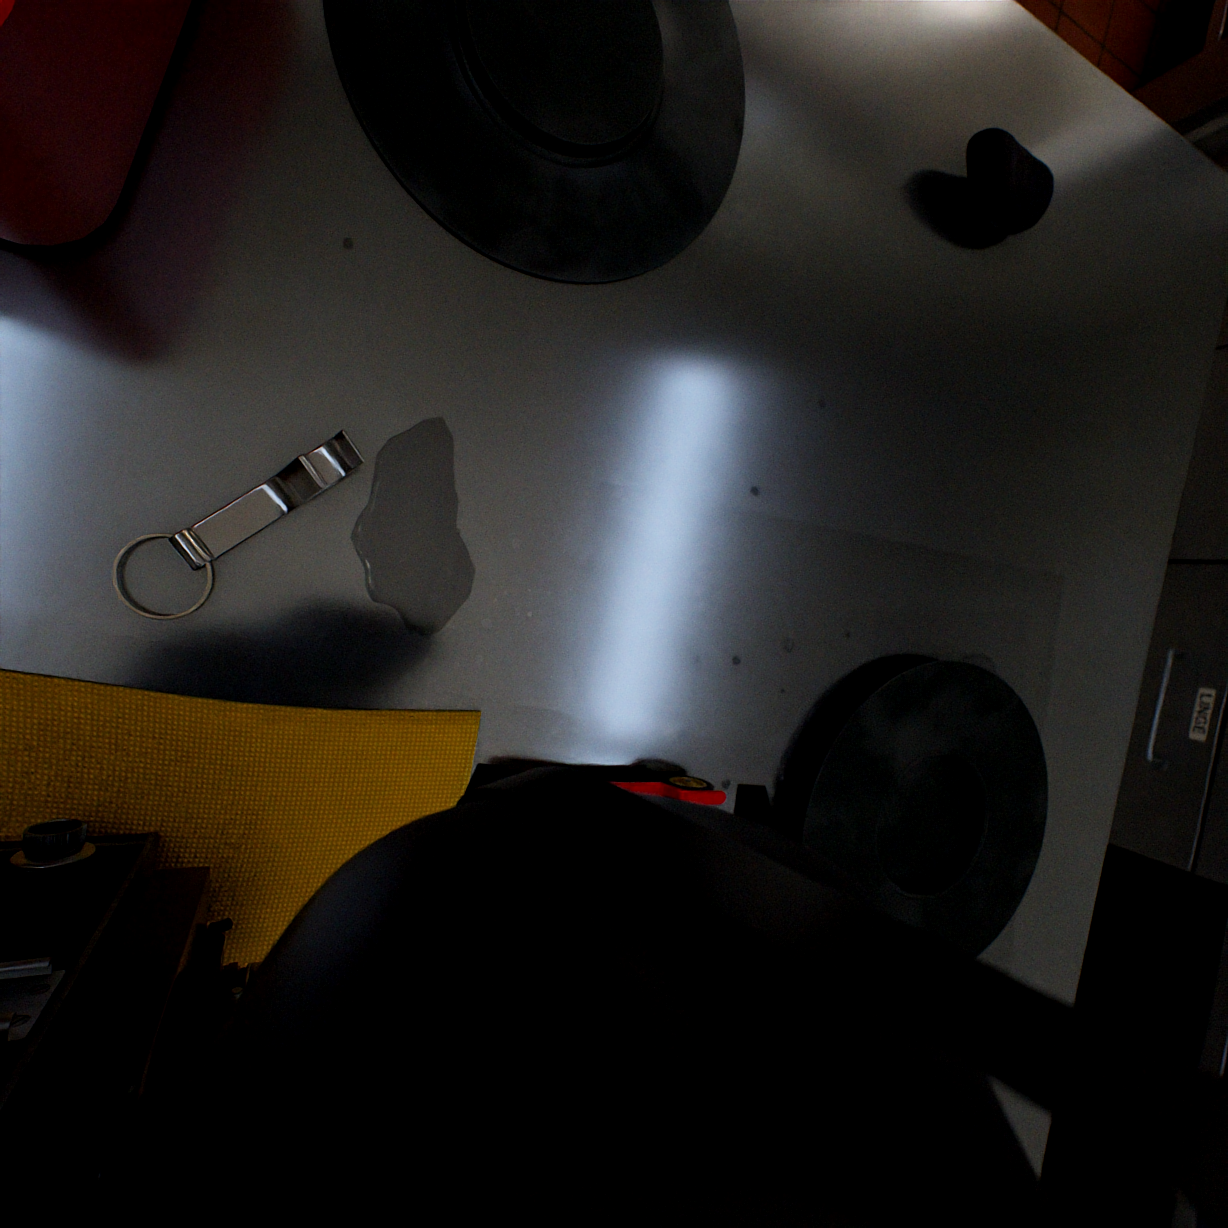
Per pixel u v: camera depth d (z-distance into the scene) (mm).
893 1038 53
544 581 252
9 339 189
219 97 203
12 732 194
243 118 206
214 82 203
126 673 205
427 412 232
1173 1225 1151
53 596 197
